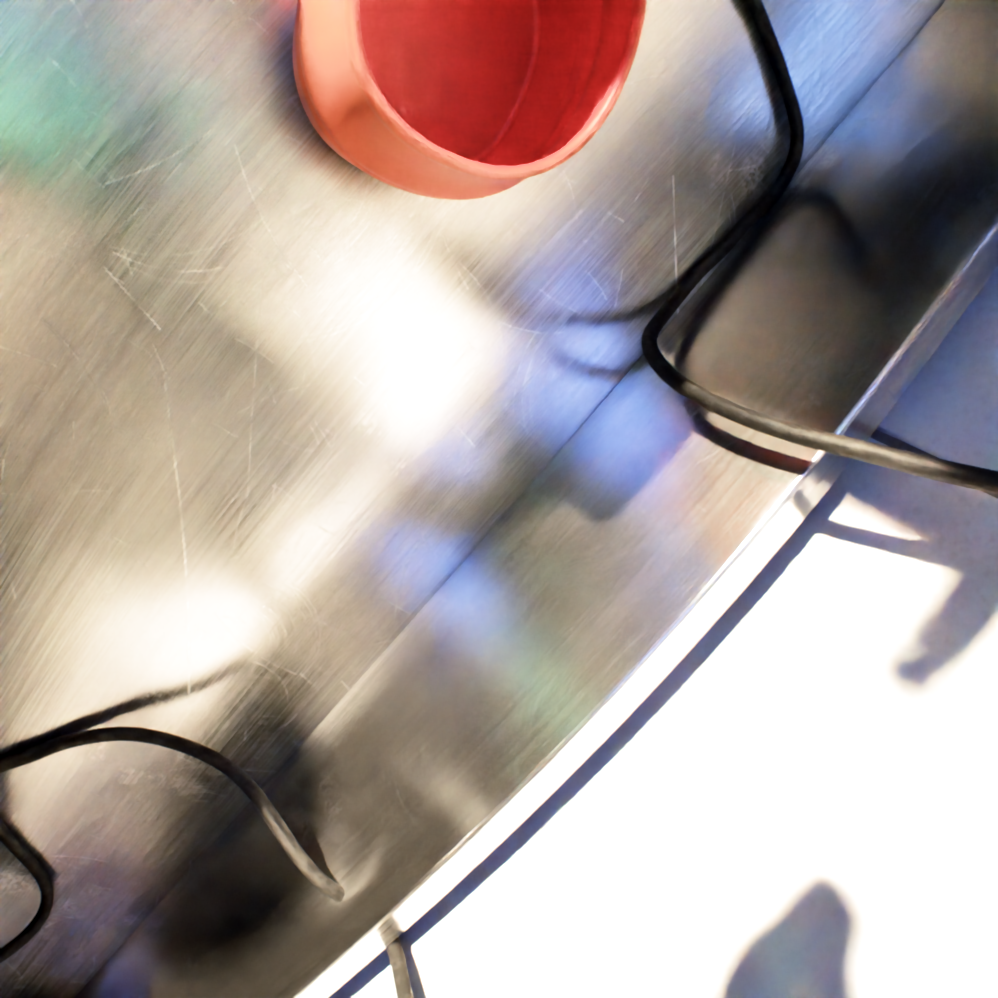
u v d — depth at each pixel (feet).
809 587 0.653
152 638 0.757
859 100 0.823
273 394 0.689
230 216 0.586
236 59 0.520
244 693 0.854
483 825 0.662
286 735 0.921
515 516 0.880
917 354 0.613
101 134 0.502
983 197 0.606
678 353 0.825
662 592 0.663
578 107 0.547
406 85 0.585
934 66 0.750
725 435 0.708
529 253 0.736
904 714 0.525
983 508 0.559
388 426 0.765
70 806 0.816
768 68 0.741
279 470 0.732
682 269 0.835
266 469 0.725
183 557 0.729
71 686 0.737
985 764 0.459
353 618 0.873
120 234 0.550
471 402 0.797
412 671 0.859
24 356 0.559
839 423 0.614
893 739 0.521
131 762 0.827
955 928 0.415
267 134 0.564
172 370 0.630
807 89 0.779
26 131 0.474
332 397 0.719
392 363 0.730
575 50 0.567
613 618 0.688
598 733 0.664
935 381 0.657
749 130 0.775
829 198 0.771
